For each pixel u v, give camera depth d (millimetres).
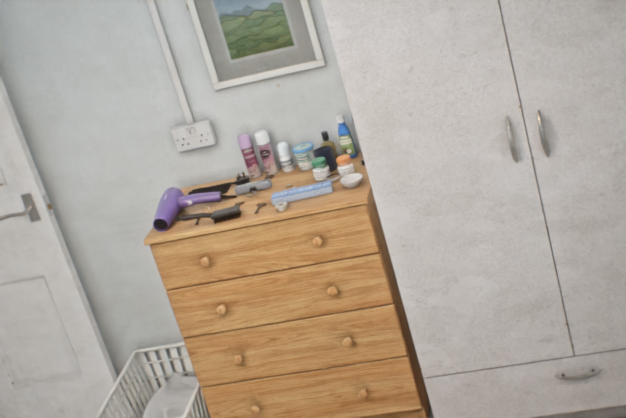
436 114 3371
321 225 3742
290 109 4088
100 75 4155
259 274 3862
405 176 3469
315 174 3918
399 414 4034
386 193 3503
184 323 3989
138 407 4693
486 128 3363
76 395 4556
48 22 4103
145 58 4099
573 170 3373
